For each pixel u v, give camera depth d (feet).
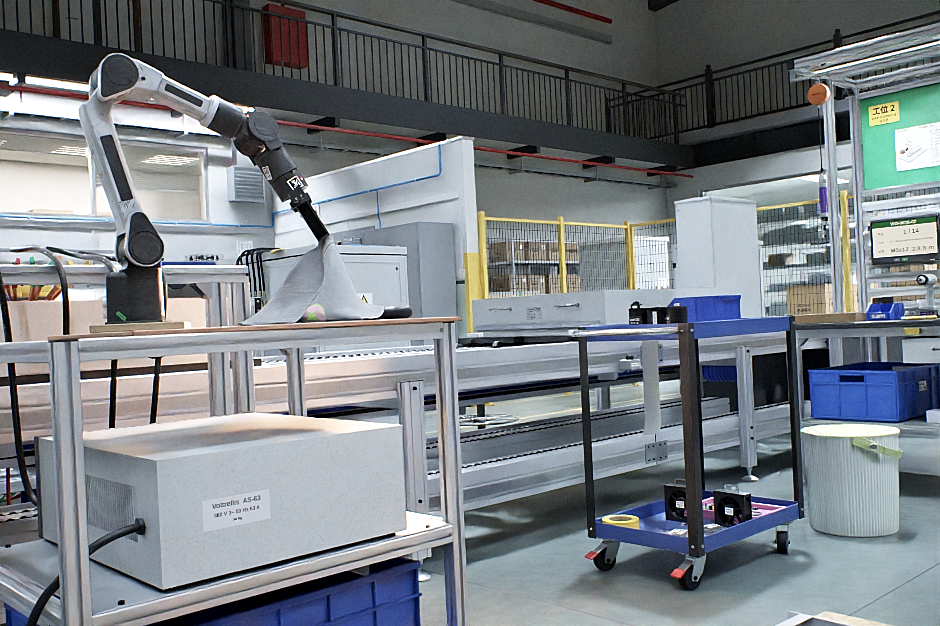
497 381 10.635
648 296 12.815
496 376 10.626
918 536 10.414
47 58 29.176
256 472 4.476
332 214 33.954
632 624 7.930
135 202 4.847
